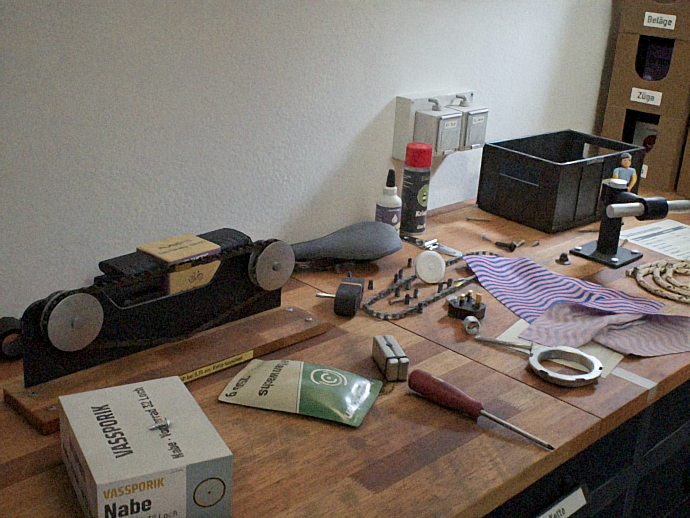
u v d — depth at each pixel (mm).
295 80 1558
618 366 1263
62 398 943
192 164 1453
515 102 2049
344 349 1259
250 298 1241
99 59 1282
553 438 1072
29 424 1030
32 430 1018
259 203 1582
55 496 909
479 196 1908
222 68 1441
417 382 1134
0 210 1241
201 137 1451
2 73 1188
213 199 1506
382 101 1732
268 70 1509
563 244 1741
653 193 2129
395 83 1744
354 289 1371
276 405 1086
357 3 1609
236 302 1233
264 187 1579
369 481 967
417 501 939
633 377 1233
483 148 1873
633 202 1592
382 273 1538
